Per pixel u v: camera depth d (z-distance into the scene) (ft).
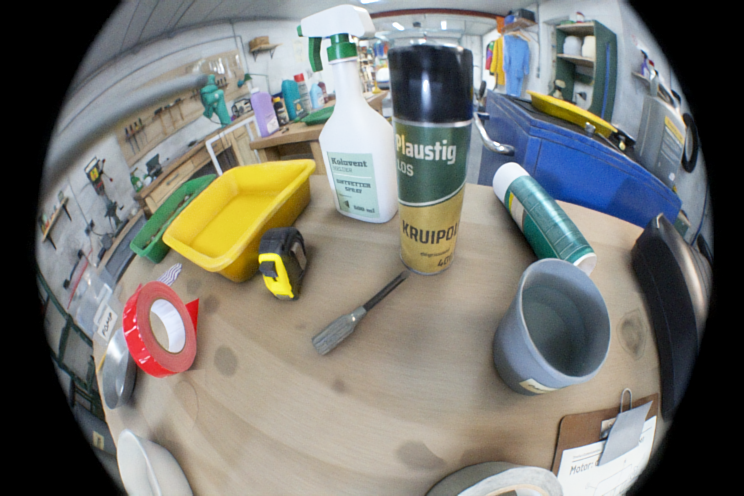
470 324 0.584
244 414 0.442
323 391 0.503
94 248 2.015
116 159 2.466
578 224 0.782
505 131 1.320
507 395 0.414
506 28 7.259
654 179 0.441
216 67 5.115
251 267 0.797
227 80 5.924
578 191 0.932
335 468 0.349
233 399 0.472
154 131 3.642
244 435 0.393
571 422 0.273
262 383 0.518
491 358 0.499
